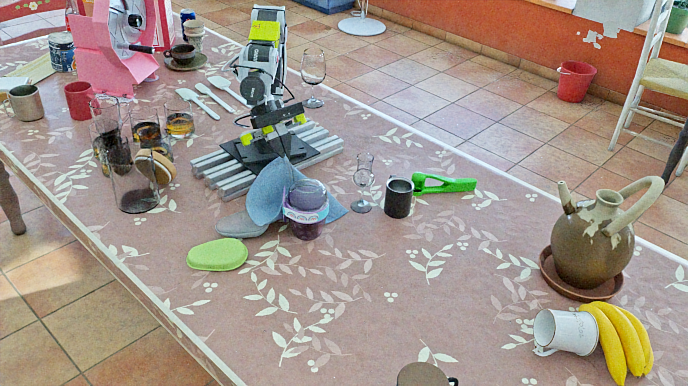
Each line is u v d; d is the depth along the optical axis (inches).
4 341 80.29
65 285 89.20
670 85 116.96
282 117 51.81
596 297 49.70
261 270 51.90
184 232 55.53
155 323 84.08
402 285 51.24
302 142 66.16
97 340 81.17
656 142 122.42
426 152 69.05
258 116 50.79
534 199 62.29
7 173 91.68
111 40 71.44
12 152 64.56
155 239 54.47
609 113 144.26
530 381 43.75
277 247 54.46
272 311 48.09
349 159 67.23
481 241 56.58
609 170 123.04
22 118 69.95
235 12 188.93
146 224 56.17
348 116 75.30
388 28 183.92
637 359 42.57
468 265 53.73
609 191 48.50
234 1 197.45
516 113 141.76
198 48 88.89
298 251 54.15
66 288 88.72
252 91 50.48
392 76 155.49
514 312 49.30
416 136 71.69
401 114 138.56
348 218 58.46
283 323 47.11
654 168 124.53
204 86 79.13
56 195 58.73
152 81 80.84
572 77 143.64
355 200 60.94
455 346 46.08
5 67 82.14
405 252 54.76
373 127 73.28
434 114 139.34
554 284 50.89
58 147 66.27
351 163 66.57
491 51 167.60
